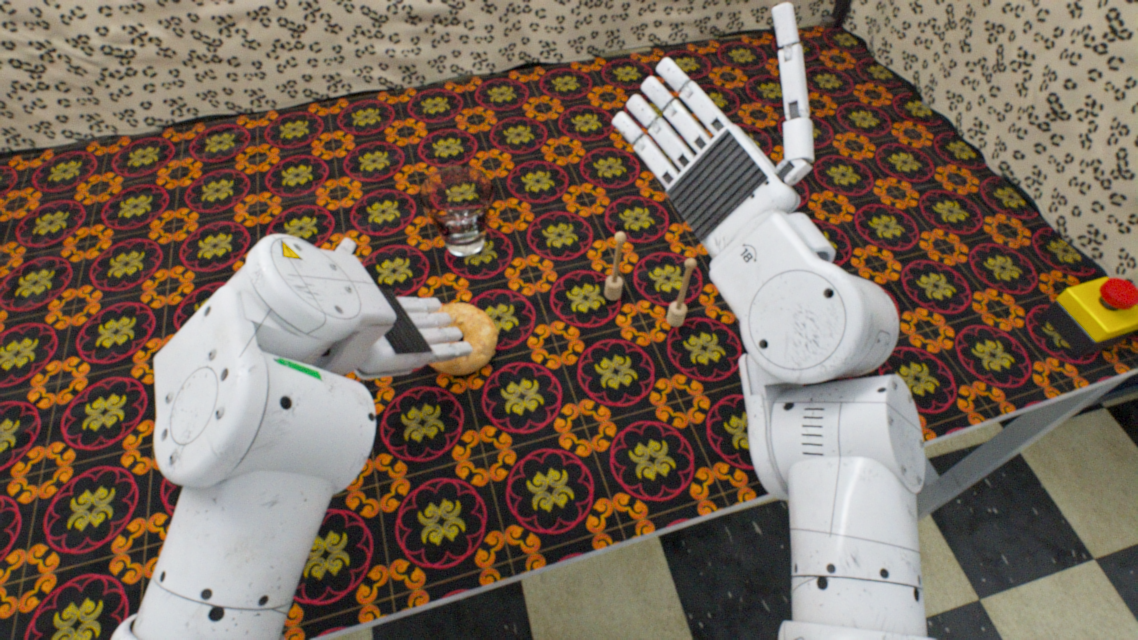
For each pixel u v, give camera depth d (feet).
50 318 2.424
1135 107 2.413
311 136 3.126
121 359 2.319
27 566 1.864
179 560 1.048
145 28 2.800
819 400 1.352
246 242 2.687
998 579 4.211
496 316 2.478
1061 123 2.740
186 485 1.039
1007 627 4.026
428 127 3.186
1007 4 2.851
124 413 2.185
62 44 2.710
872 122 3.299
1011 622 4.045
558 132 3.182
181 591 1.030
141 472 2.057
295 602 1.831
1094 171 2.615
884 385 1.283
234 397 1.020
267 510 1.092
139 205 2.811
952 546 4.343
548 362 2.355
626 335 2.436
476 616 4.019
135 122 3.068
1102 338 2.311
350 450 1.208
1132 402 5.072
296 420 1.108
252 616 1.066
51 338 2.367
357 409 1.238
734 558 4.274
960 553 4.315
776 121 3.281
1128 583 4.199
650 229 2.783
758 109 3.341
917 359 2.397
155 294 2.507
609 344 2.410
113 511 1.976
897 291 2.600
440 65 3.371
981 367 2.381
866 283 1.411
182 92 3.083
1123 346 2.454
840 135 3.224
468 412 2.222
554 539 1.961
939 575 4.223
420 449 2.133
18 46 2.669
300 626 1.792
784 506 4.500
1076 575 4.230
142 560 1.888
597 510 2.020
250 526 1.072
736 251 1.413
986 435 4.869
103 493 2.010
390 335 1.707
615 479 2.084
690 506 2.034
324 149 3.067
